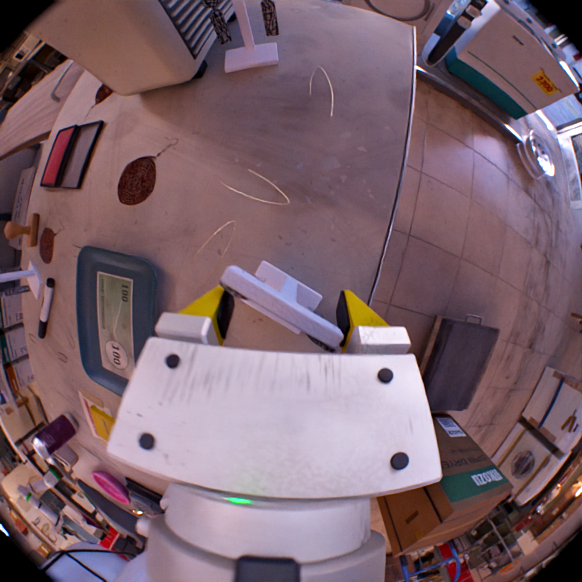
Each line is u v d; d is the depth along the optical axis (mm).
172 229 213
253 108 191
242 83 185
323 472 50
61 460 260
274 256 215
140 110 189
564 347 1182
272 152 199
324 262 214
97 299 224
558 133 765
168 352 77
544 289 1111
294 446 56
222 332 114
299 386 71
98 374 240
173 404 62
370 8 498
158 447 50
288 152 199
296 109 190
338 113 189
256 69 180
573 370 1229
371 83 179
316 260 214
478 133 967
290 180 203
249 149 199
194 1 71
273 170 202
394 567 1477
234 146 199
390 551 1841
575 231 983
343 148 196
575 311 1114
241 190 206
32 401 1443
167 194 208
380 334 93
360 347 89
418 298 1165
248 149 199
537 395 1180
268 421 62
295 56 175
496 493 448
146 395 63
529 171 953
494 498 437
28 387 1528
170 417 59
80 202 210
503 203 1040
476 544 1362
